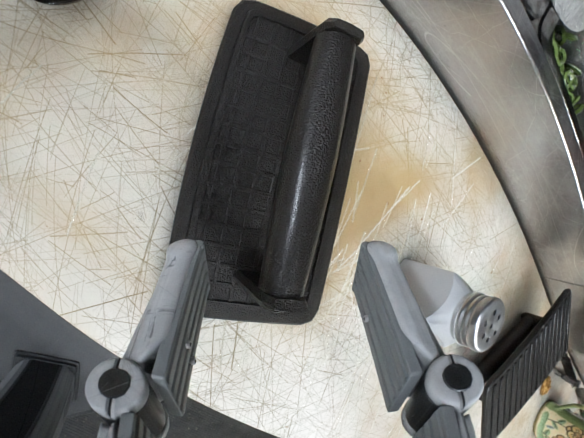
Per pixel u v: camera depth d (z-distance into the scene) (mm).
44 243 164
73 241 173
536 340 298
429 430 70
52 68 156
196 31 191
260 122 205
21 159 154
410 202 277
